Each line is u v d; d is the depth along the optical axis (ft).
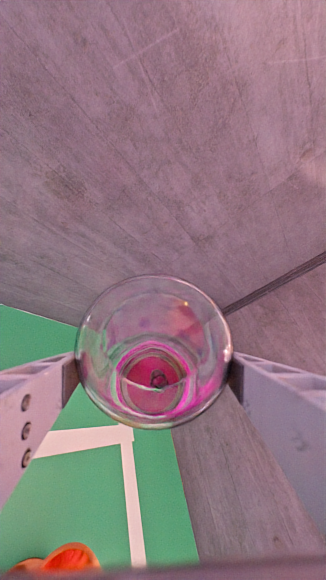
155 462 1.717
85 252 1.253
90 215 1.087
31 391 0.200
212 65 0.765
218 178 1.096
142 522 1.382
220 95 0.837
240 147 1.004
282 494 1.438
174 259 1.469
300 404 0.176
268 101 0.889
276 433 0.208
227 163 1.047
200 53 0.735
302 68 0.832
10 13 0.590
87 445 1.364
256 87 0.844
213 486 1.684
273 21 0.718
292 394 0.186
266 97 0.877
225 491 1.627
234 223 1.348
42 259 1.221
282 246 1.633
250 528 1.466
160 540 1.412
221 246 1.479
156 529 1.430
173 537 1.496
